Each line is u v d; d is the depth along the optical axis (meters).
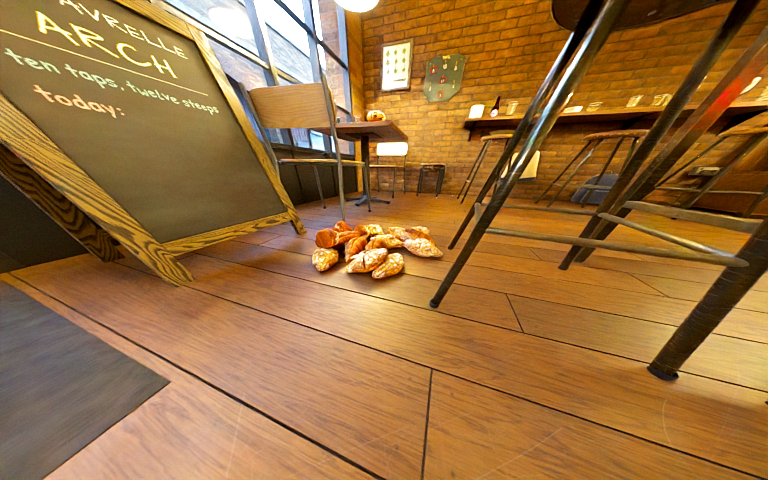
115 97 0.390
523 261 0.641
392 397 0.251
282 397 0.248
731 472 0.193
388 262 0.528
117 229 0.384
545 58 1.516
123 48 0.402
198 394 0.249
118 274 0.515
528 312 0.408
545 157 1.877
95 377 0.263
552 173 1.929
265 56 1.043
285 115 0.738
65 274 0.510
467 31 1.567
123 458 0.194
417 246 0.630
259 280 0.502
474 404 0.245
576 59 0.202
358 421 0.226
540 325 0.374
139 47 0.423
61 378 0.261
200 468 0.188
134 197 0.410
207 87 0.540
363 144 1.401
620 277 0.555
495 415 0.234
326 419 0.227
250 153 0.652
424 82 1.843
